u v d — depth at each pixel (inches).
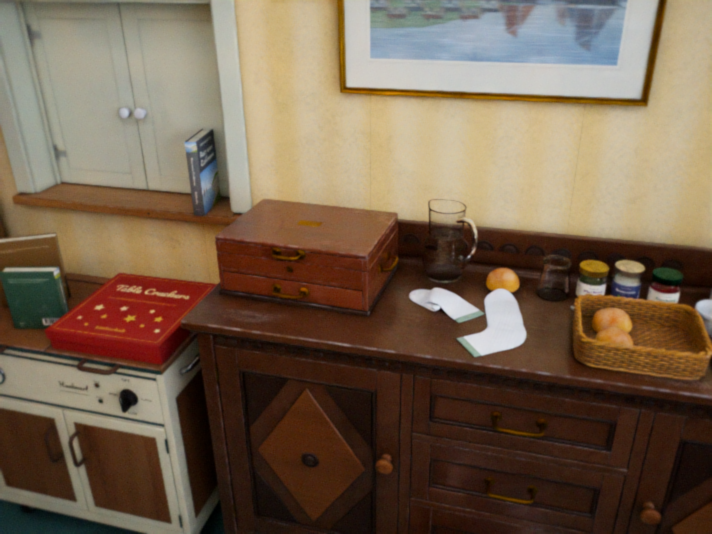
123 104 78.79
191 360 70.65
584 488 56.41
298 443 62.95
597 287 59.74
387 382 56.87
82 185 85.36
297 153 71.12
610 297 56.93
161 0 67.73
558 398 52.92
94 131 81.69
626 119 60.65
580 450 54.50
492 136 64.65
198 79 74.88
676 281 57.59
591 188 64.23
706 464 51.99
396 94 64.44
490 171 66.22
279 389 60.74
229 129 71.38
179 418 69.24
